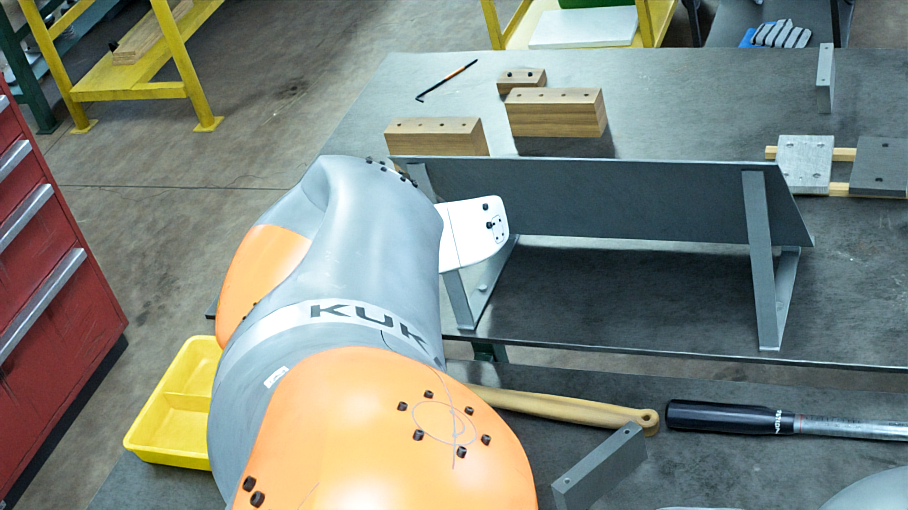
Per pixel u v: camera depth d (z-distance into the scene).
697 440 1.332
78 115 4.069
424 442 0.423
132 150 3.895
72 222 2.818
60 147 4.055
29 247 2.687
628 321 1.482
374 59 3.950
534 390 1.459
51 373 2.771
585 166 1.311
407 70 2.114
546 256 1.619
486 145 1.816
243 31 4.389
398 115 2.001
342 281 0.672
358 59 3.979
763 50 1.886
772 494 1.245
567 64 1.996
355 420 0.430
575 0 3.519
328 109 3.766
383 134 1.966
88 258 2.879
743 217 1.407
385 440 0.421
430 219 0.782
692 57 1.920
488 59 2.074
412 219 0.753
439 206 0.966
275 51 4.187
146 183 3.702
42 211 2.721
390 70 2.130
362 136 1.977
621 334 1.467
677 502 1.272
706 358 1.407
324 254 0.696
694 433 1.341
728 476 1.280
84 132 4.080
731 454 1.303
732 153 1.694
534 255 1.627
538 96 1.820
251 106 3.913
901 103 1.687
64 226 2.793
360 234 0.714
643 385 1.419
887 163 1.552
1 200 2.597
